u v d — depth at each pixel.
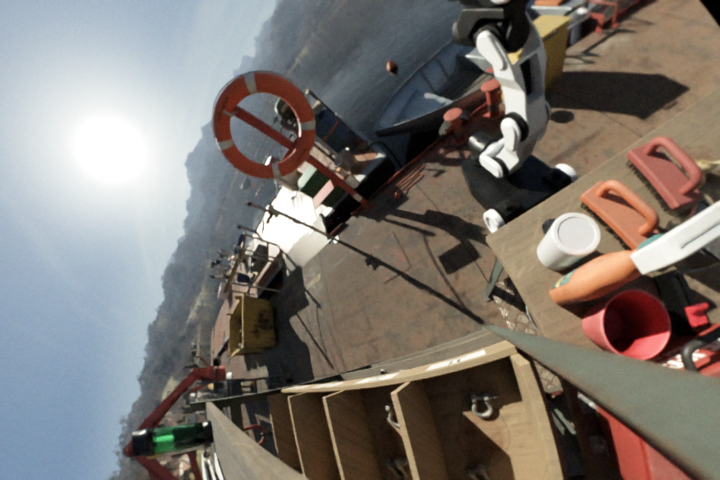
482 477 0.217
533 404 0.133
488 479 0.202
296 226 3.040
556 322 0.208
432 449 0.271
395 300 1.393
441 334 1.079
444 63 1.370
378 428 0.430
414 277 1.297
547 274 0.229
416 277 1.284
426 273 1.228
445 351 0.631
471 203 1.010
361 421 0.444
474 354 0.284
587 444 0.115
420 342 1.180
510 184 0.701
